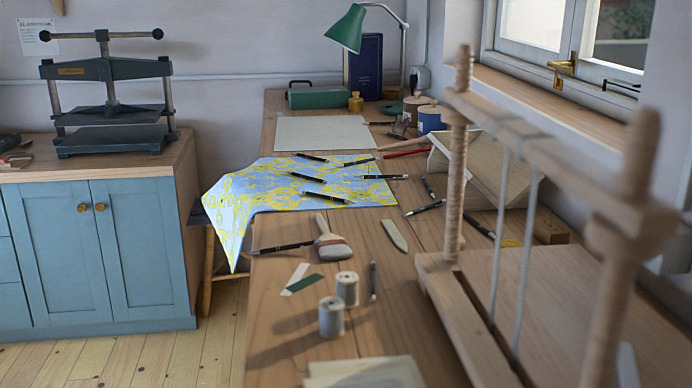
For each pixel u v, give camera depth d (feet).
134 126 7.702
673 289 2.740
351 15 6.119
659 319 2.437
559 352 2.230
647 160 1.313
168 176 6.702
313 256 3.309
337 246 3.343
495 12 6.113
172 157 6.919
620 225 1.344
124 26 7.702
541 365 2.157
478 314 2.731
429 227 3.676
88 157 6.948
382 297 2.882
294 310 2.777
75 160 6.838
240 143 8.468
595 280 2.751
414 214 3.846
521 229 3.635
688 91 2.574
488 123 2.165
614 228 1.367
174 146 7.367
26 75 7.783
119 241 6.952
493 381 2.075
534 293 2.644
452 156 2.716
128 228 6.905
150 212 6.864
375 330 2.615
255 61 8.065
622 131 3.592
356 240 3.504
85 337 7.585
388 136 5.756
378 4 6.178
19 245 6.797
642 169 1.322
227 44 7.939
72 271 7.023
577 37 4.509
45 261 6.936
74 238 6.872
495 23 6.178
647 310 2.503
